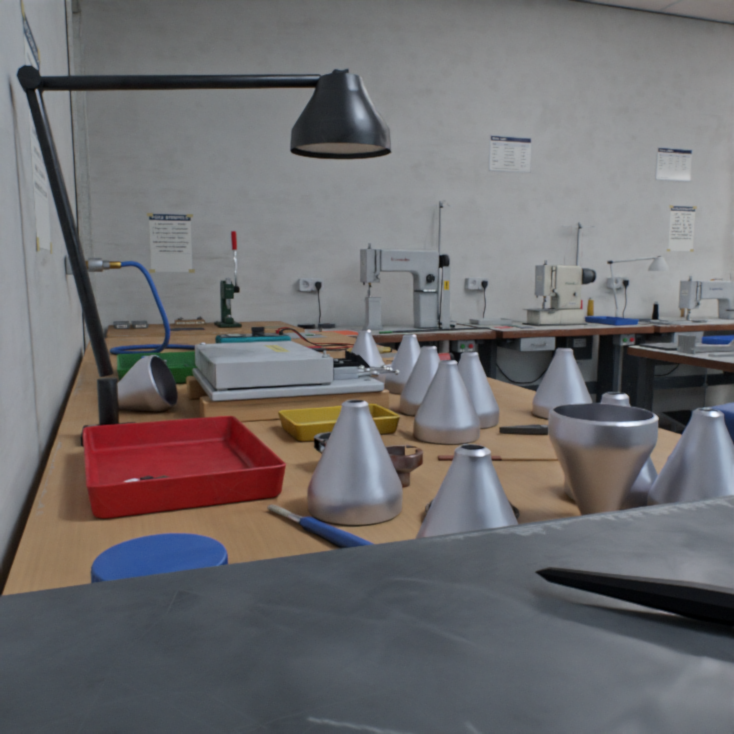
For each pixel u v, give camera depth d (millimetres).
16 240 724
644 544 247
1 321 605
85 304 775
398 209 4085
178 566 362
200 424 780
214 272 3784
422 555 237
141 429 756
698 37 4620
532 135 4310
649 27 4485
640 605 202
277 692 160
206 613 197
